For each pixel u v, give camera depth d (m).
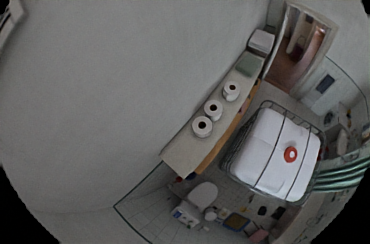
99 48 0.183
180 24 0.312
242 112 1.464
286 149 0.876
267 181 0.766
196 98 0.680
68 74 0.151
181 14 0.293
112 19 0.172
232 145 1.774
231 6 0.468
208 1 0.338
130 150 0.424
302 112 1.996
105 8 0.148
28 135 0.081
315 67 1.364
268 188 0.742
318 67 1.305
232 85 0.745
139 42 0.249
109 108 0.267
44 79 0.109
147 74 0.319
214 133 0.678
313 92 1.679
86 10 0.123
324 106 1.520
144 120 0.408
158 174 0.925
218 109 0.662
